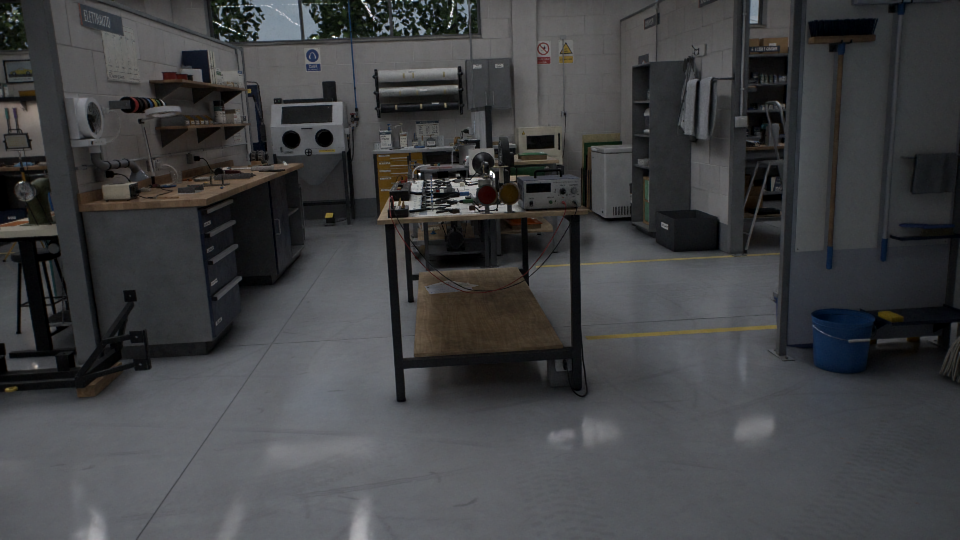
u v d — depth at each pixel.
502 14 9.596
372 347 4.278
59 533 2.436
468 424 3.159
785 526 2.302
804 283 3.769
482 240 6.812
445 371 3.825
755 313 4.642
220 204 4.386
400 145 9.608
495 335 3.667
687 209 7.433
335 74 9.610
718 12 6.469
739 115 6.242
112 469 2.879
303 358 4.131
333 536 2.352
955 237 3.667
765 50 9.462
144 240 4.111
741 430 2.991
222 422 3.290
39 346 4.353
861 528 2.274
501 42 9.666
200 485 2.722
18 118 9.374
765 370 3.648
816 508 2.396
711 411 3.188
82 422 3.356
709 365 3.751
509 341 3.561
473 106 8.101
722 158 6.554
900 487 2.503
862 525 2.290
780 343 3.818
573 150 10.011
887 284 3.800
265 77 9.560
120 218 4.078
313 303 5.368
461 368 3.860
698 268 5.988
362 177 9.898
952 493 2.452
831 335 3.544
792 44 3.516
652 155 7.300
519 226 6.944
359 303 5.312
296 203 7.263
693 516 2.380
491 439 3.004
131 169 4.536
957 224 3.751
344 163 9.167
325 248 7.658
